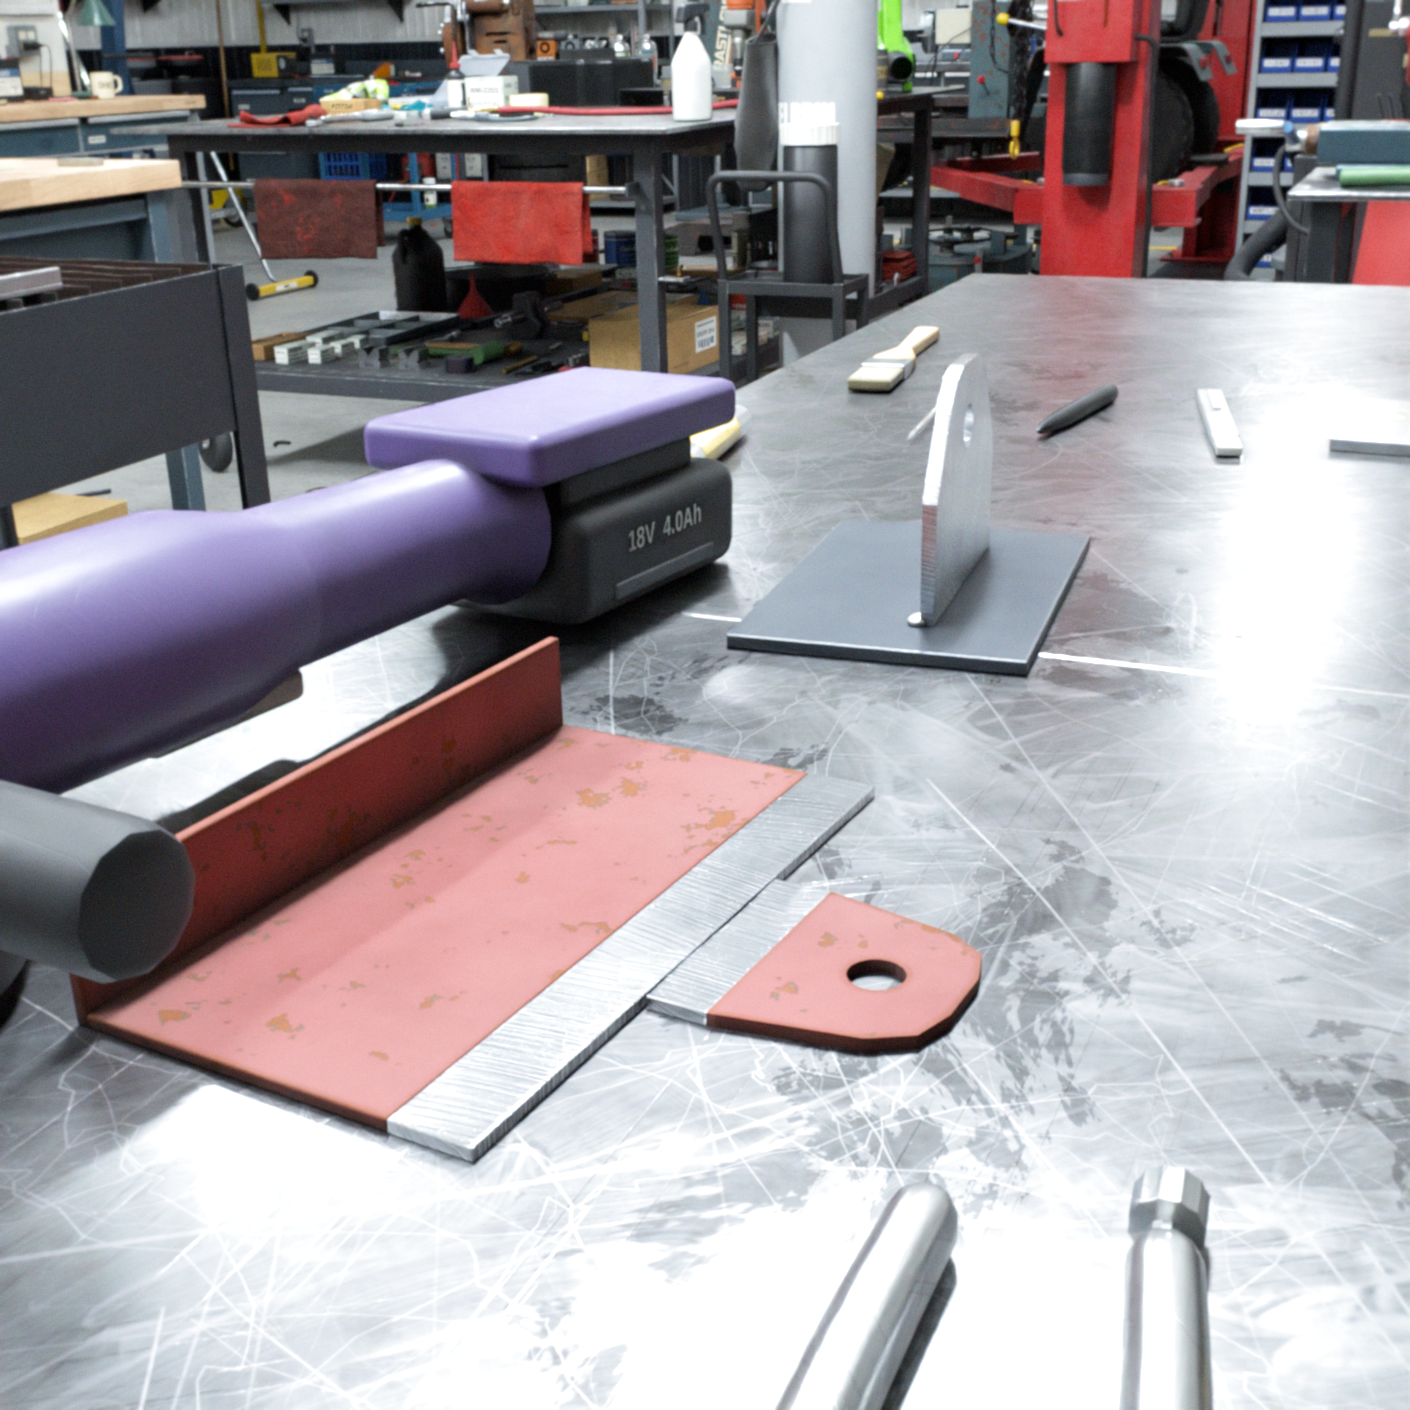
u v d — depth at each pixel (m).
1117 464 0.796
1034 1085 0.332
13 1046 0.353
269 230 4.229
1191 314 1.197
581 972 0.369
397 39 11.595
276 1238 0.294
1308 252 2.379
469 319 5.218
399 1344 0.270
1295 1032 0.347
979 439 0.616
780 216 4.026
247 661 0.444
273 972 0.372
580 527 0.568
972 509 0.617
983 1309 0.274
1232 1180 0.303
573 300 5.518
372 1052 0.342
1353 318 1.166
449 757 0.455
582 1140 0.318
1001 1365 0.262
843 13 3.788
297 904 0.401
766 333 4.703
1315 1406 0.253
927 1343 0.267
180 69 11.765
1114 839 0.431
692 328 4.302
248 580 0.446
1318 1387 0.257
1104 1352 0.265
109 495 4.474
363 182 4.092
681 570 0.630
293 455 4.859
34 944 0.279
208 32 12.176
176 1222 0.299
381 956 0.377
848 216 3.953
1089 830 0.436
